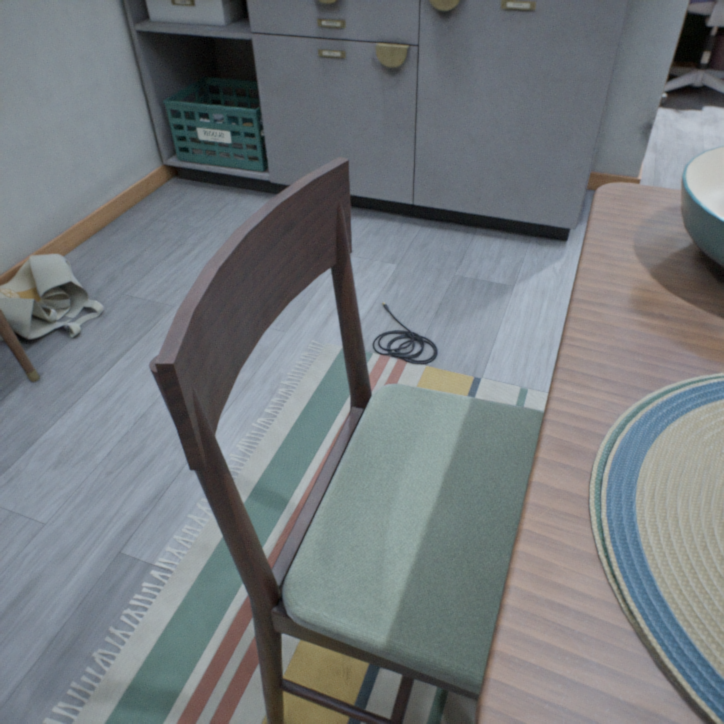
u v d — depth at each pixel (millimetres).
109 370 1661
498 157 1944
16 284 1915
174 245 2148
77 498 1345
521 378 1598
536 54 1722
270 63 2023
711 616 343
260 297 648
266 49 1998
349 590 672
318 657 1073
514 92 1805
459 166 2009
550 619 353
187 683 1045
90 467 1410
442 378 1599
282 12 1905
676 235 669
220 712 1010
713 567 367
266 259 640
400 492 768
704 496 406
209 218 2290
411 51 1838
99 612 1148
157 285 1963
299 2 1867
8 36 1754
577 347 533
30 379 1625
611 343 536
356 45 1886
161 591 1172
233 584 1180
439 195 2100
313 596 668
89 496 1348
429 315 1810
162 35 2280
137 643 1099
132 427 1501
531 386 1575
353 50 1899
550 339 1714
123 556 1235
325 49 1927
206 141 2402
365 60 1904
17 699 1036
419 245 2109
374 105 1984
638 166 2281
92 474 1394
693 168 630
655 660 335
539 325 1762
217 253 566
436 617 647
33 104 1880
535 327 1756
